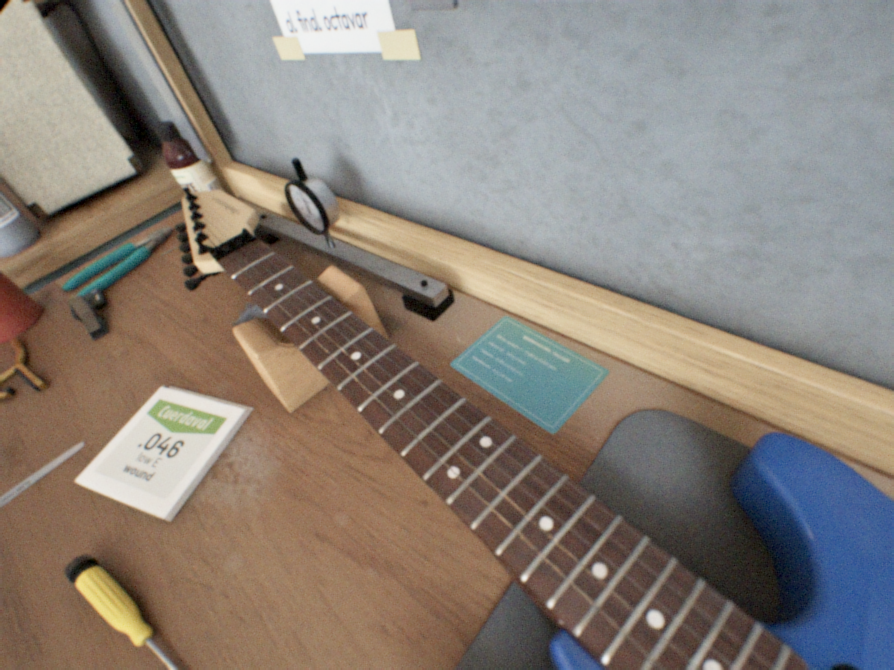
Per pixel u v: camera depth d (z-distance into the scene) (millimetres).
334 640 253
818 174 209
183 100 559
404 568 274
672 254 287
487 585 260
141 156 802
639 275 315
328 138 450
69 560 311
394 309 437
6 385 453
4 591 302
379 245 485
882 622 176
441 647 243
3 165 593
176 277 541
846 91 184
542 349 373
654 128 243
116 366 446
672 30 208
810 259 236
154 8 502
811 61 184
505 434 242
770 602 230
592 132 267
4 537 332
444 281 448
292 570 283
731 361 286
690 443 295
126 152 688
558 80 259
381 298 451
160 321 485
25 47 557
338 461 332
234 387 400
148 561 302
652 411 316
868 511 204
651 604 184
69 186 656
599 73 242
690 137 234
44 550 319
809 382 260
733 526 257
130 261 565
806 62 186
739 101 210
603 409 327
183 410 380
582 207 308
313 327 323
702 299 295
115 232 682
